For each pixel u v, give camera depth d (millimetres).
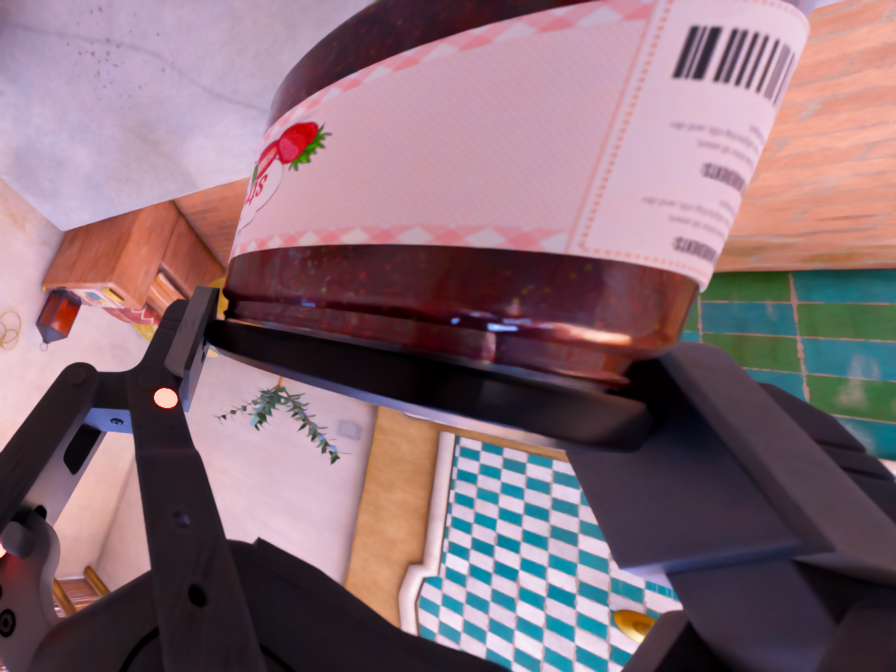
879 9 450
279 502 1618
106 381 81
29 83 223
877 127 535
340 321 54
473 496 1165
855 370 660
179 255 1514
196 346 76
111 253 1344
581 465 54
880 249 660
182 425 62
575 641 925
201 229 1559
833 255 698
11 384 1682
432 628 1104
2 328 1625
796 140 581
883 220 623
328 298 55
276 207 66
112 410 75
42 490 66
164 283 1501
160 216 1403
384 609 1200
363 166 52
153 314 1704
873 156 562
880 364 646
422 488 1266
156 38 163
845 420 647
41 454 66
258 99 169
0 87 238
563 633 942
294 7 131
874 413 632
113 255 1325
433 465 1272
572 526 1005
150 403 67
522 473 1113
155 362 81
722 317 785
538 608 986
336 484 1493
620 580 918
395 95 50
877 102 514
